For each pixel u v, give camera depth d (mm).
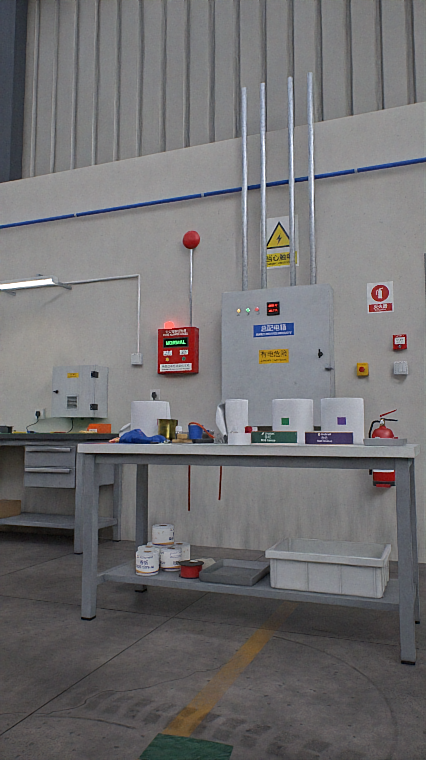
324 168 4344
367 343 4105
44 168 5522
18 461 5094
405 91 4351
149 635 2451
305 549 2806
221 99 4907
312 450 2324
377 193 4183
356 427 2665
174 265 4723
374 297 4115
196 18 5073
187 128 5032
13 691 1919
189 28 5123
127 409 4751
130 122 5218
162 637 2427
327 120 4550
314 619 2665
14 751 1558
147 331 4754
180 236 4729
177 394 4601
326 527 4084
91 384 4641
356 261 4190
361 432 2683
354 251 4202
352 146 4283
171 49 5136
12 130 5513
